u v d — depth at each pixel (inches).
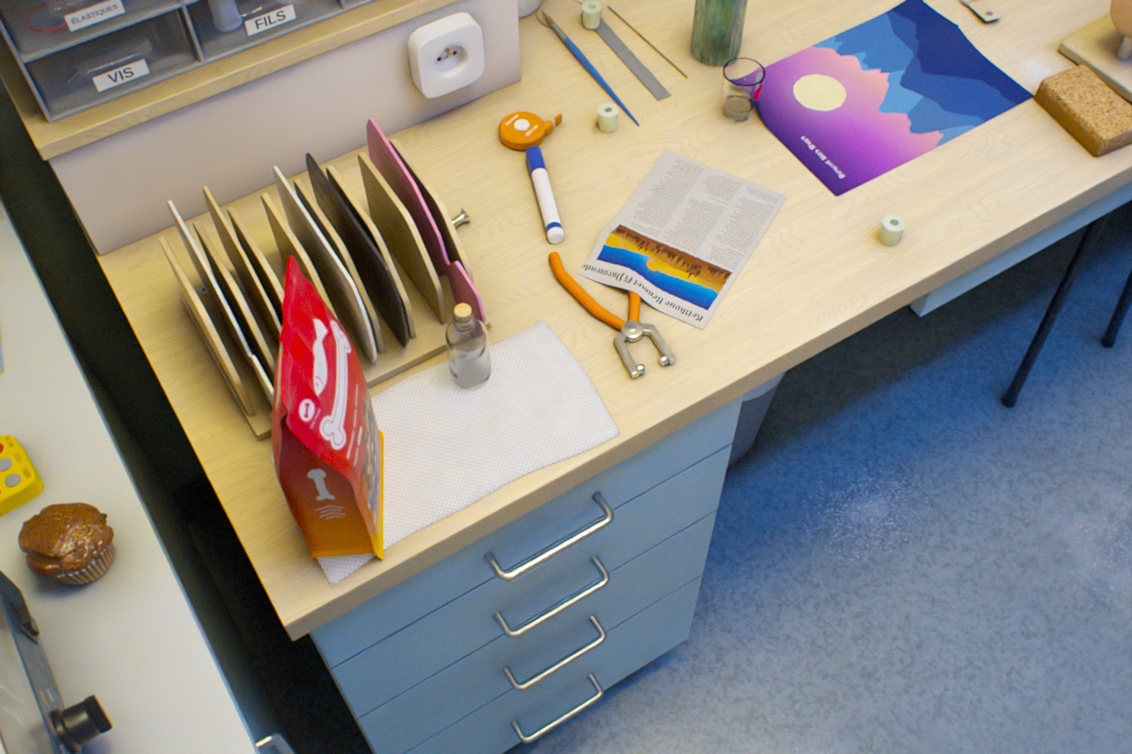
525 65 52.22
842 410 81.92
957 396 82.58
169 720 34.47
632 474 45.60
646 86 51.29
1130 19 48.98
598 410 41.57
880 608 73.39
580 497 44.46
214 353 42.54
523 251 45.93
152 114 42.04
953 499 77.84
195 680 35.16
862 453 79.90
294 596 37.57
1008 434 80.75
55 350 42.24
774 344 43.29
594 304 43.82
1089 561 75.22
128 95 41.93
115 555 37.55
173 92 42.02
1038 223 47.54
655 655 67.22
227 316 39.82
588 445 40.73
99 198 43.73
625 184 48.00
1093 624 72.75
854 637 72.30
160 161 44.02
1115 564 75.02
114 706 34.71
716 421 46.33
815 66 52.09
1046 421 81.36
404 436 40.97
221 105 43.66
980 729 68.99
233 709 34.65
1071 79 49.91
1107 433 80.78
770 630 72.57
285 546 38.59
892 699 70.04
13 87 42.19
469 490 39.72
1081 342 85.27
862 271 45.30
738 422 72.96
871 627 72.67
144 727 34.35
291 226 44.24
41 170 51.40
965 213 47.03
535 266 45.49
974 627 72.65
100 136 41.52
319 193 43.17
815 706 69.81
